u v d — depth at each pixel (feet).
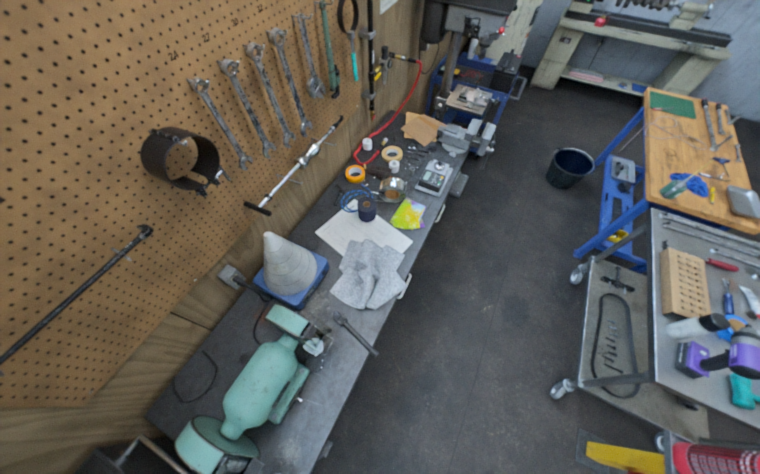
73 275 2.098
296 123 3.716
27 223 1.762
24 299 1.895
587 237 8.184
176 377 3.550
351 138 5.516
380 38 5.000
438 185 5.076
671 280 4.262
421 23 6.413
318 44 3.501
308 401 3.419
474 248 7.957
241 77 2.713
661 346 3.917
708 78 10.937
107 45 1.771
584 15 10.177
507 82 7.505
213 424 2.852
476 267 7.635
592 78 11.547
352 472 5.297
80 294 2.024
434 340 6.598
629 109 11.599
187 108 2.369
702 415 5.009
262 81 2.955
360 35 4.337
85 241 2.082
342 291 4.161
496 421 5.747
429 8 5.526
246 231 3.791
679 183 5.082
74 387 2.435
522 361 6.365
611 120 11.191
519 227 8.359
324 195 5.191
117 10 1.750
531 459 5.420
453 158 5.749
